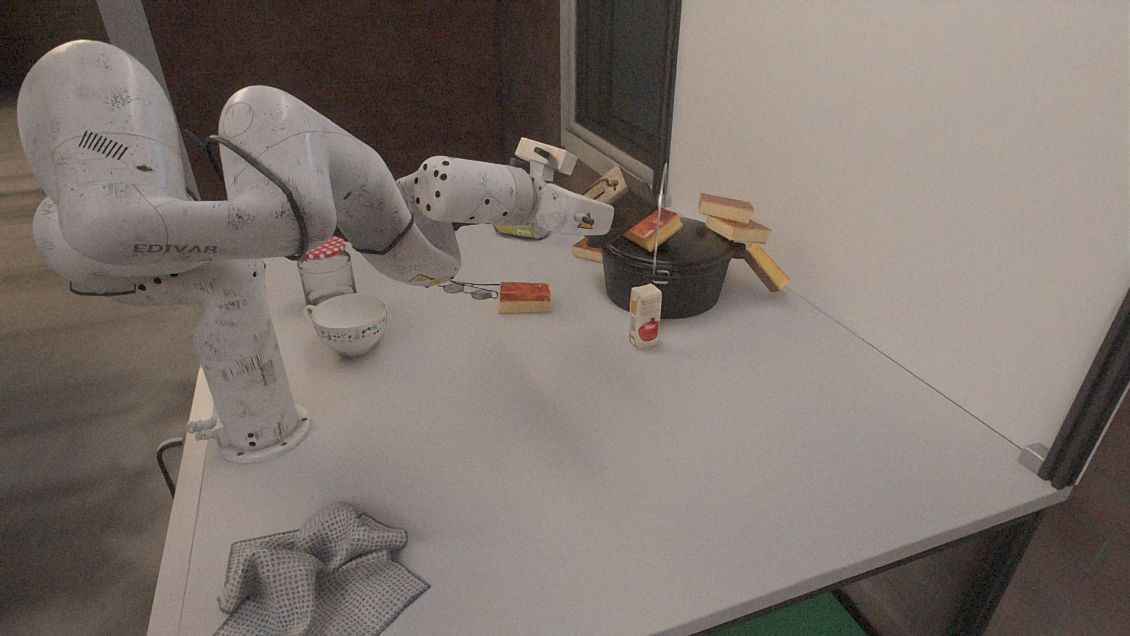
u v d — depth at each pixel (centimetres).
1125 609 88.5
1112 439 86.0
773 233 134.9
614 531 78.7
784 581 72.6
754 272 139.6
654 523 79.7
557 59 247.7
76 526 175.7
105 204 47.1
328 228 57.4
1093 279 78.7
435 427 95.4
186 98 281.9
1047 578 98.2
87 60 49.6
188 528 79.5
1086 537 91.6
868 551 76.1
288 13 280.3
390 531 73.4
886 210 106.2
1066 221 80.4
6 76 684.4
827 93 113.8
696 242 120.8
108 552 168.3
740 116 138.3
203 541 77.4
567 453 90.5
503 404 100.1
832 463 88.9
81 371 238.3
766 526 79.3
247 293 79.5
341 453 90.5
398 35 299.3
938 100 93.8
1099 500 89.0
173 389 228.8
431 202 75.2
